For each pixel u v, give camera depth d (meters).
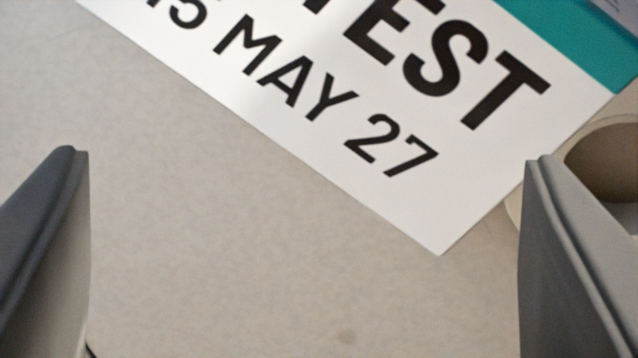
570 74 0.289
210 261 0.410
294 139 0.300
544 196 0.141
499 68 0.289
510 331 0.413
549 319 0.136
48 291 0.130
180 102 0.387
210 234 0.406
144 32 0.292
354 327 0.417
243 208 0.401
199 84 0.296
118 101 0.388
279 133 0.300
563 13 0.283
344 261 0.406
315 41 0.290
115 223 0.406
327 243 0.404
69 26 0.379
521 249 0.151
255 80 0.295
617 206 0.390
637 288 0.123
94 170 0.399
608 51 0.286
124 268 0.413
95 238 0.409
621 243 0.131
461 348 0.417
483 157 0.299
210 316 0.419
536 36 0.285
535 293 0.142
